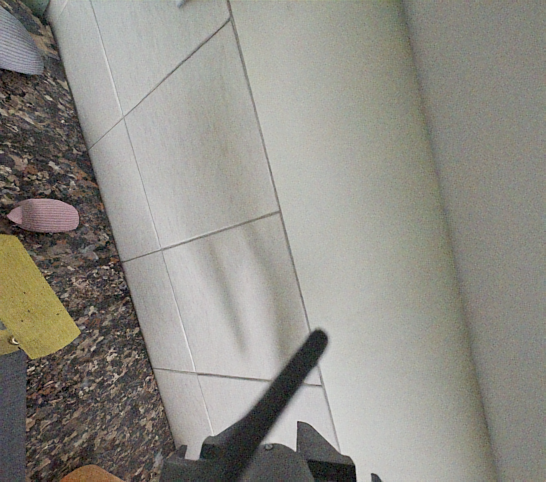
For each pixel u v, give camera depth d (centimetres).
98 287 25.4
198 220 21.6
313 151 15.6
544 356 7.6
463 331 13.4
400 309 14.7
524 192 6.9
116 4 21.7
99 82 24.9
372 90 13.4
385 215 14.2
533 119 6.1
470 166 9.2
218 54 17.6
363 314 15.9
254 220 18.9
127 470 24.2
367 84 13.4
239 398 23.3
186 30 18.6
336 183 15.2
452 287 13.2
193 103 19.5
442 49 9.3
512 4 5.9
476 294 11.0
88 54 24.9
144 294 27.9
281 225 17.7
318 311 17.5
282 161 16.7
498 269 8.9
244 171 18.4
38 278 14.7
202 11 17.6
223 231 20.5
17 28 19.9
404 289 14.4
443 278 13.4
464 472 14.7
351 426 17.9
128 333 27.5
